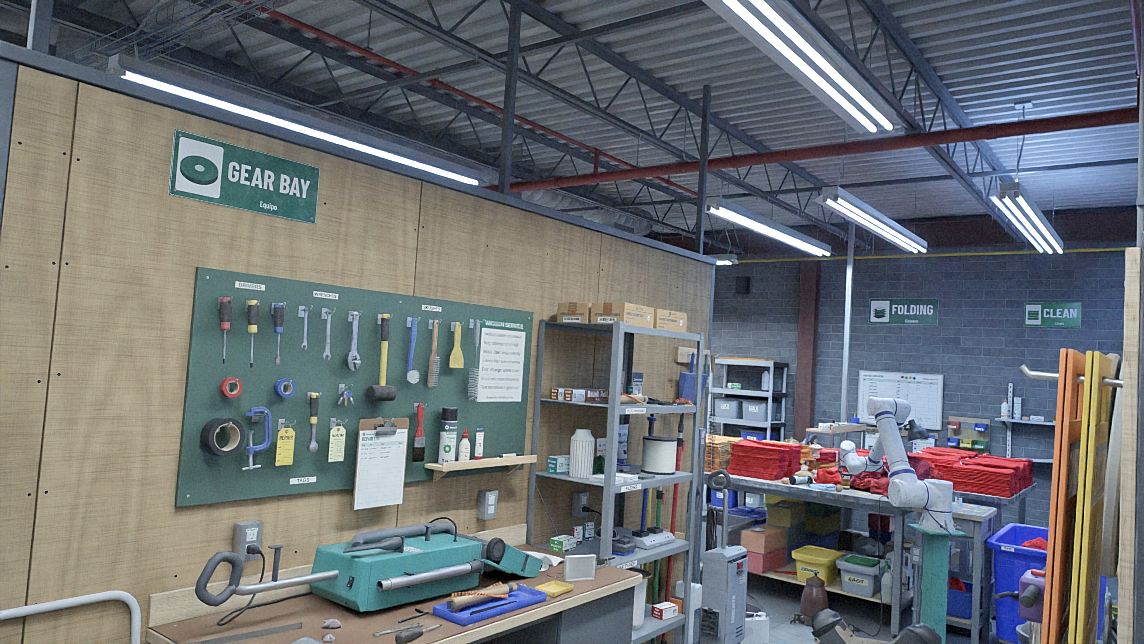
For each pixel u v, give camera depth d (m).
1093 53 4.273
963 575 5.626
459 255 3.242
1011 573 4.886
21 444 2.020
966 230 8.387
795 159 4.867
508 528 3.476
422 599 2.673
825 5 3.946
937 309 8.596
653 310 3.639
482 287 3.352
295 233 2.638
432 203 3.121
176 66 4.668
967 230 8.381
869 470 5.409
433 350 3.063
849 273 7.920
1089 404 1.056
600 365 4.048
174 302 2.323
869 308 9.043
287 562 2.632
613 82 5.123
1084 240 7.667
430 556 2.651
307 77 5.403
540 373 3.615
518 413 3.518
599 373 4.042
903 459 4.756
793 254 9.662
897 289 8.875
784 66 3.124
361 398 2.838
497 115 5.967
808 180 7.212
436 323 3.073
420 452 3.009
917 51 4.333
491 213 3.390
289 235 2.621
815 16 3.147
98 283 2.159
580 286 3.903
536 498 3.657
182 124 2.334
